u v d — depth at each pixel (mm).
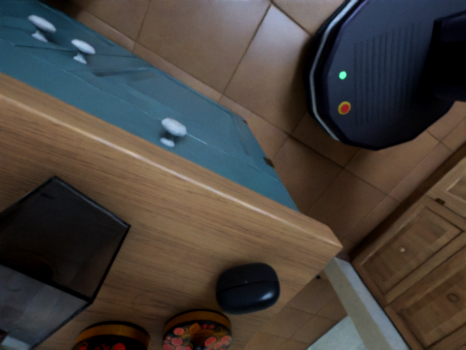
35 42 349
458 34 689
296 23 914
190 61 934
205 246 233
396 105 860
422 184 1377
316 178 1279
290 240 243
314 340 2147
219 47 922
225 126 609
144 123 312
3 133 161
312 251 255
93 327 267
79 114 185
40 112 159
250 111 1062
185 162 218
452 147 1281
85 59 419
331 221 1448
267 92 1028
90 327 269
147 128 303
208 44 913
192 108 575
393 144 940
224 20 881
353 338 1865
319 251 256
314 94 884
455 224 1110
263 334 1998
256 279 223
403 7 709
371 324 1117
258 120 1084
